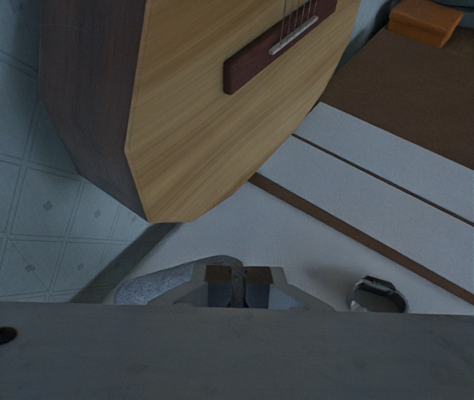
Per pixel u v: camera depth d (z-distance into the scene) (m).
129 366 0.077
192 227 0.551
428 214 0.576
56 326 0.089
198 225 0.553
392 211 0.578
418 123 0.708
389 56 0.844
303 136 0.674
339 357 0.082
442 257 0.531
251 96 0.340
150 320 0.093
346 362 0.081
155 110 0.242
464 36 0.986
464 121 0.715
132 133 0.235
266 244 0.537
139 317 0.094
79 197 0.412
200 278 0.136
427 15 0.916
